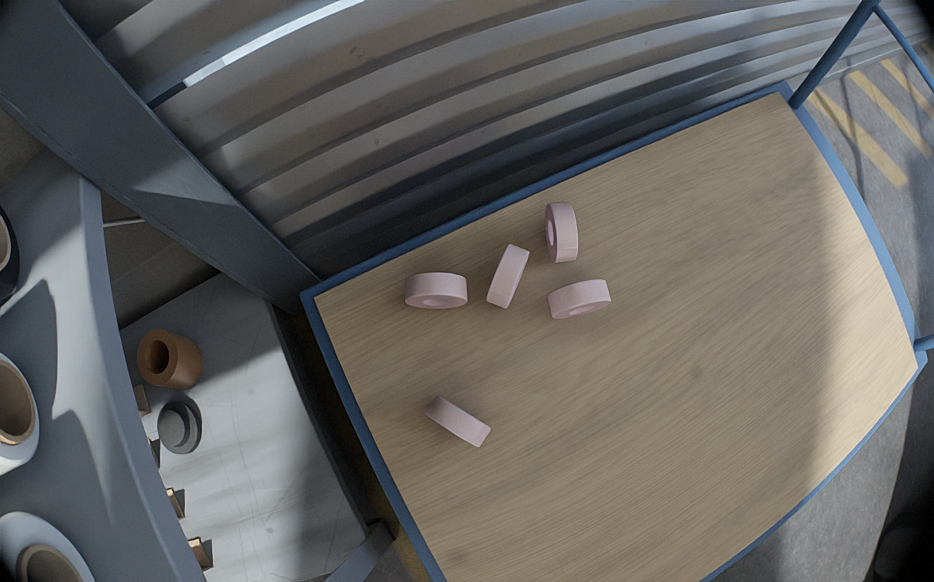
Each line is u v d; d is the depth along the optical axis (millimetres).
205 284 681
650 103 694
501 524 517
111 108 252
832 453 503
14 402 221
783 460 510
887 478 627
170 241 604
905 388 524
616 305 582
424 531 518
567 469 531
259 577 557
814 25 642
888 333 542
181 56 284
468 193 708
